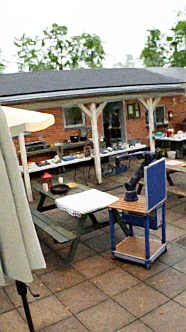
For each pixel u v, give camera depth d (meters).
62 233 4.256
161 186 3.958
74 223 5.669
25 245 1.960
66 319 3.075
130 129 11.477
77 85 9.799
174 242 4.549
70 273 3.995
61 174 9.464
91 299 3.396
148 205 3.699
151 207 3.769
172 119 12.638
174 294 3.307
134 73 12.643
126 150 8.478
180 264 3.921
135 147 8.727
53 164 7.471
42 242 4.991
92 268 4.073
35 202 7.052
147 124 12.029
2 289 3.699
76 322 3.016
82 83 10.111
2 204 1.838
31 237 1.993
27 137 9.338
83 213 4.137
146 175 3.596
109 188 7.608
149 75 12.580
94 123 7.635
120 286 3.599
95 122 7.647
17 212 1.912
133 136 11.599
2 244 1.886
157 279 3.652
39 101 6.353
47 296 3.522
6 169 1.863
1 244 1.893
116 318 3.025
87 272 3.986
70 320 3.054
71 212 4.356
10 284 3.808
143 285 3.564
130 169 9.282
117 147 8.661
